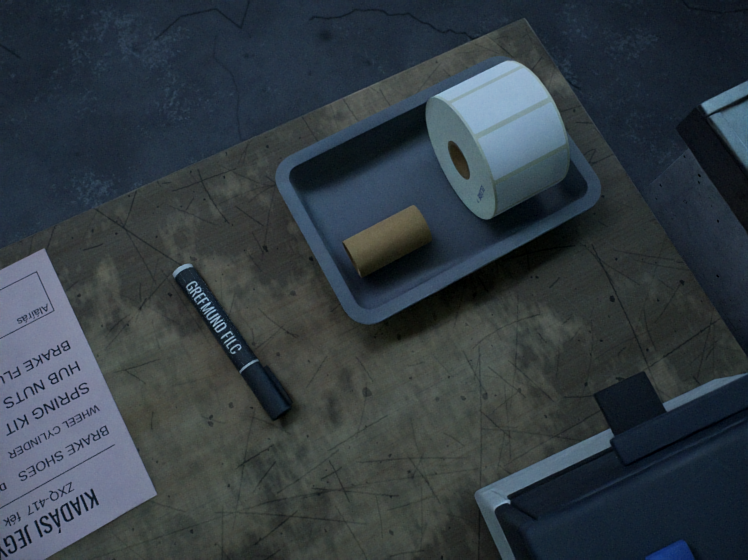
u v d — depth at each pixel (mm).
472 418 431
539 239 466
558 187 473
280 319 448
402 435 428
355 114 491
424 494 418
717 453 253
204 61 1466
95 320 446
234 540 409
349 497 417
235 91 1446
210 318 432
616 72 1470
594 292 455
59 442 424
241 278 455
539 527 247
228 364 439
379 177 475
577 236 467
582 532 245
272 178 476
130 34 1483
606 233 467
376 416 431
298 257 460
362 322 418
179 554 407
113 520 412
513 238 434
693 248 548
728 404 283
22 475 418
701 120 463
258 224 466
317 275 457
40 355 439
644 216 471
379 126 458
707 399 284
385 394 435
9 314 446
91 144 1408
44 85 1445
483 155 379
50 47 1471
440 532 412
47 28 1485
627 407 344
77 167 1393
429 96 462
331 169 472
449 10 1509
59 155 1400
